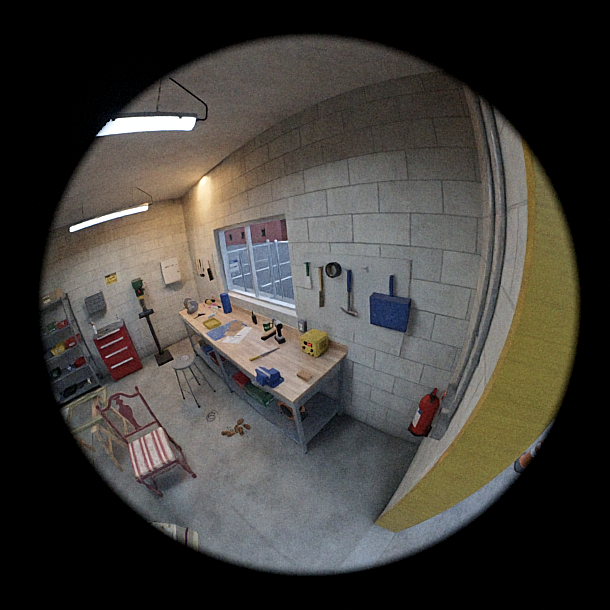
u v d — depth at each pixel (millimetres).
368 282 1379
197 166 1987
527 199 173
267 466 1518
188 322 2648
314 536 856
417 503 522
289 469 1489
